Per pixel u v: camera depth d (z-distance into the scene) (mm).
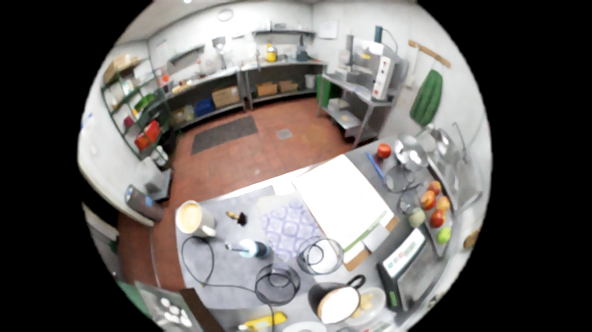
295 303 168
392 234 246
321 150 1670
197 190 1318
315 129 1956
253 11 1179
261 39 1765
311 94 2881
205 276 195
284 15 1408
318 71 2423
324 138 1821
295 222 291
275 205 322
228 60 1884
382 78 800
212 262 225
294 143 1762
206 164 1570
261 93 2292
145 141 1044
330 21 1257
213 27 1178
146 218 848
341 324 100
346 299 94
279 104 2524
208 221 262
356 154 441
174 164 1588
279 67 2406
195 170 1509
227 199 343
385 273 162
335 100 1914
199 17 837
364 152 447
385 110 1367
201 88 2068
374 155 437
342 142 1766
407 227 245
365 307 112
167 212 1092
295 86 2420
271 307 160
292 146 1726
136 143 894
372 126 1718
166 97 1418
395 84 939
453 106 331
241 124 2094
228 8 940
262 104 2559
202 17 871
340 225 286
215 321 97
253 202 338
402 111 1100
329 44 1689
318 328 102
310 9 1331
